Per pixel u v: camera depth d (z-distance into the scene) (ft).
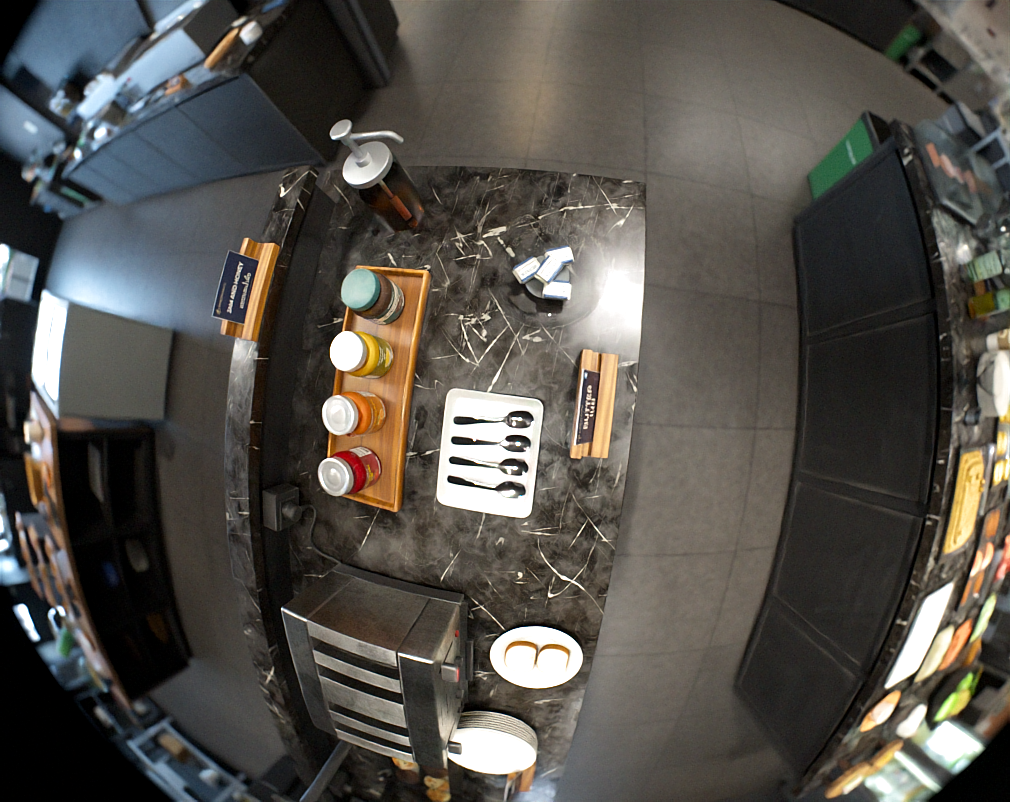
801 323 4.935
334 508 1.758
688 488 4.519
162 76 2.653
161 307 5.103
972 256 2.067
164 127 3.303
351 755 1.249
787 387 4.754
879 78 6.368
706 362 4.844
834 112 5.869
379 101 5.819
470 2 6.477
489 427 1.845
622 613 4.159
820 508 3.515
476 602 1.661
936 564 1.504
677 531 4.401
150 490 4.069
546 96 5.732
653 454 4.621
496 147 5.513
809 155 5.566
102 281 5.334
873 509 2.588
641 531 4.416
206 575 4.013
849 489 3.077
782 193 5.372
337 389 1.826
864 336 3.322
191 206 5.567
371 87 5.841
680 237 5.192
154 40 2.148
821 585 2.937
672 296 5.022
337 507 1.760
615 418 1.861
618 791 3.068
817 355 4.276
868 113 3.524
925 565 1.542
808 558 3.394
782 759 1.602
